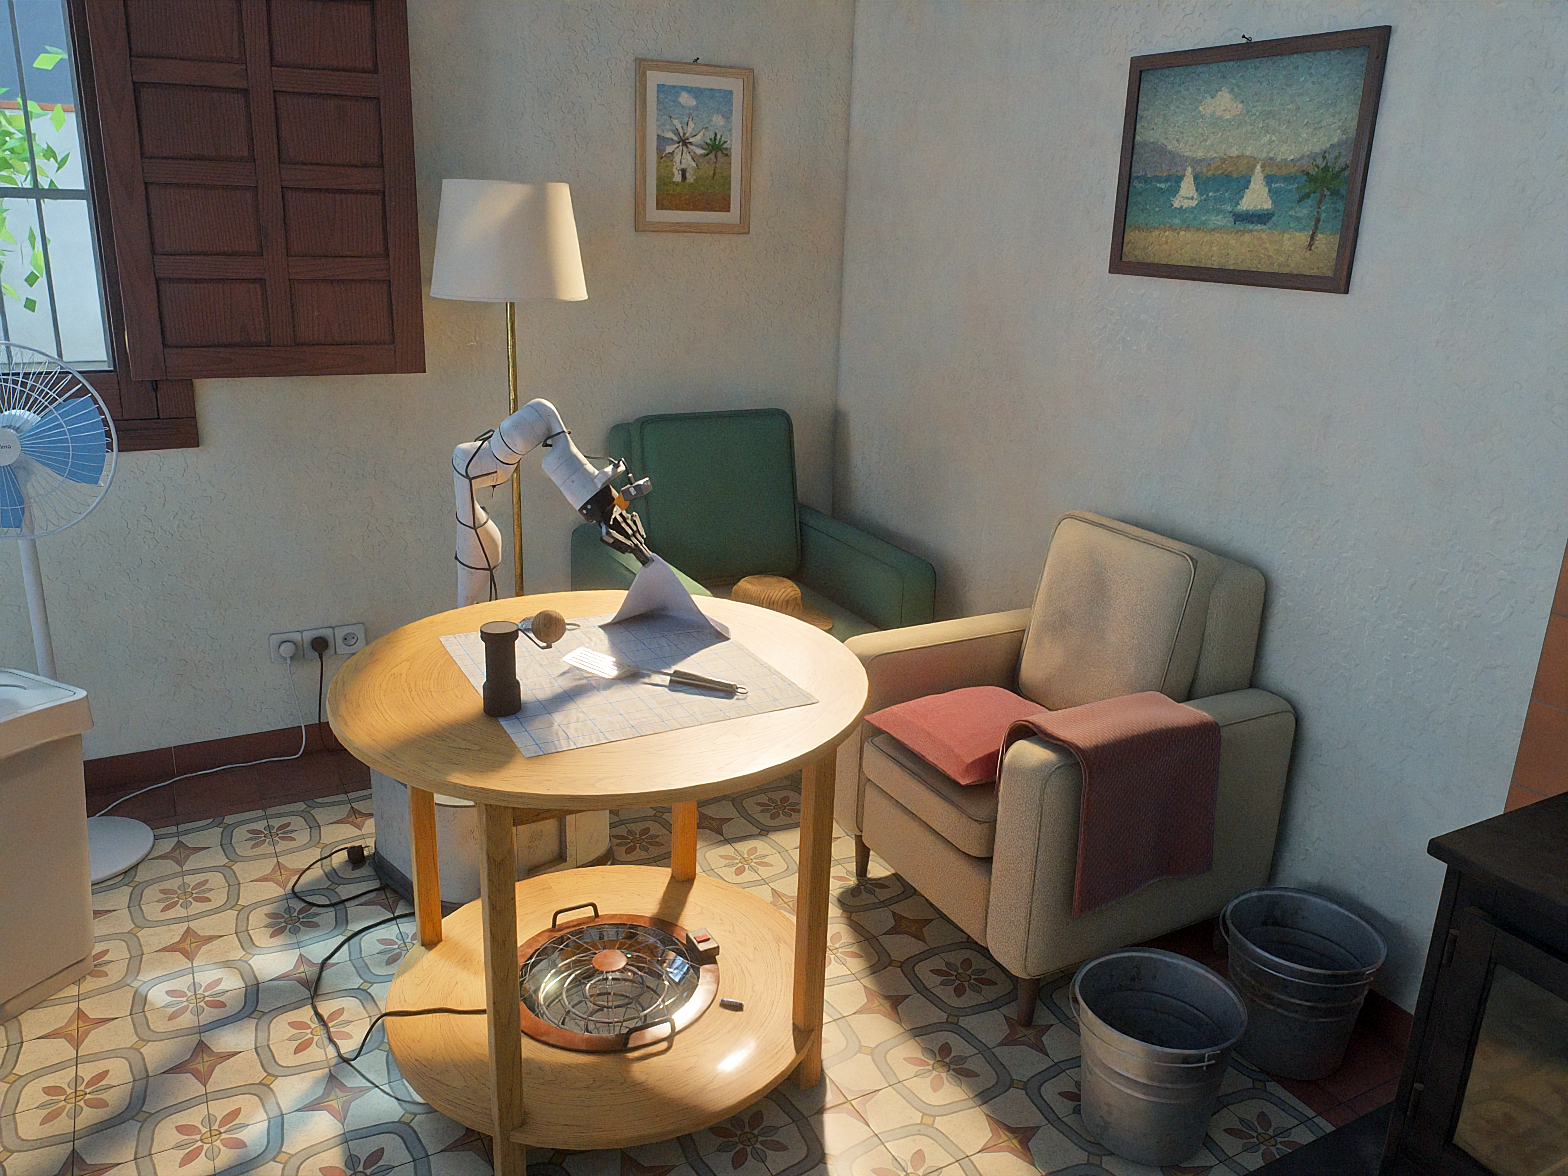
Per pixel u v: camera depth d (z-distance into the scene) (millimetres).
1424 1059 1661
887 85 3418
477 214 2742
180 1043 2180
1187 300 2541
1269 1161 1993
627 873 2556
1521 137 1904
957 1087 2139
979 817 2261
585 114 3229
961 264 3210
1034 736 2177
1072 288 2845
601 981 2141
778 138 3515
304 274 2914
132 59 2647
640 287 3437
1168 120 2523
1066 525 2633
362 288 2980
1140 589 2410
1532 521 1956
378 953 2462
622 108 3272
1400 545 2169
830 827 1981
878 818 2604
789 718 1865
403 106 2900
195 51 2694
